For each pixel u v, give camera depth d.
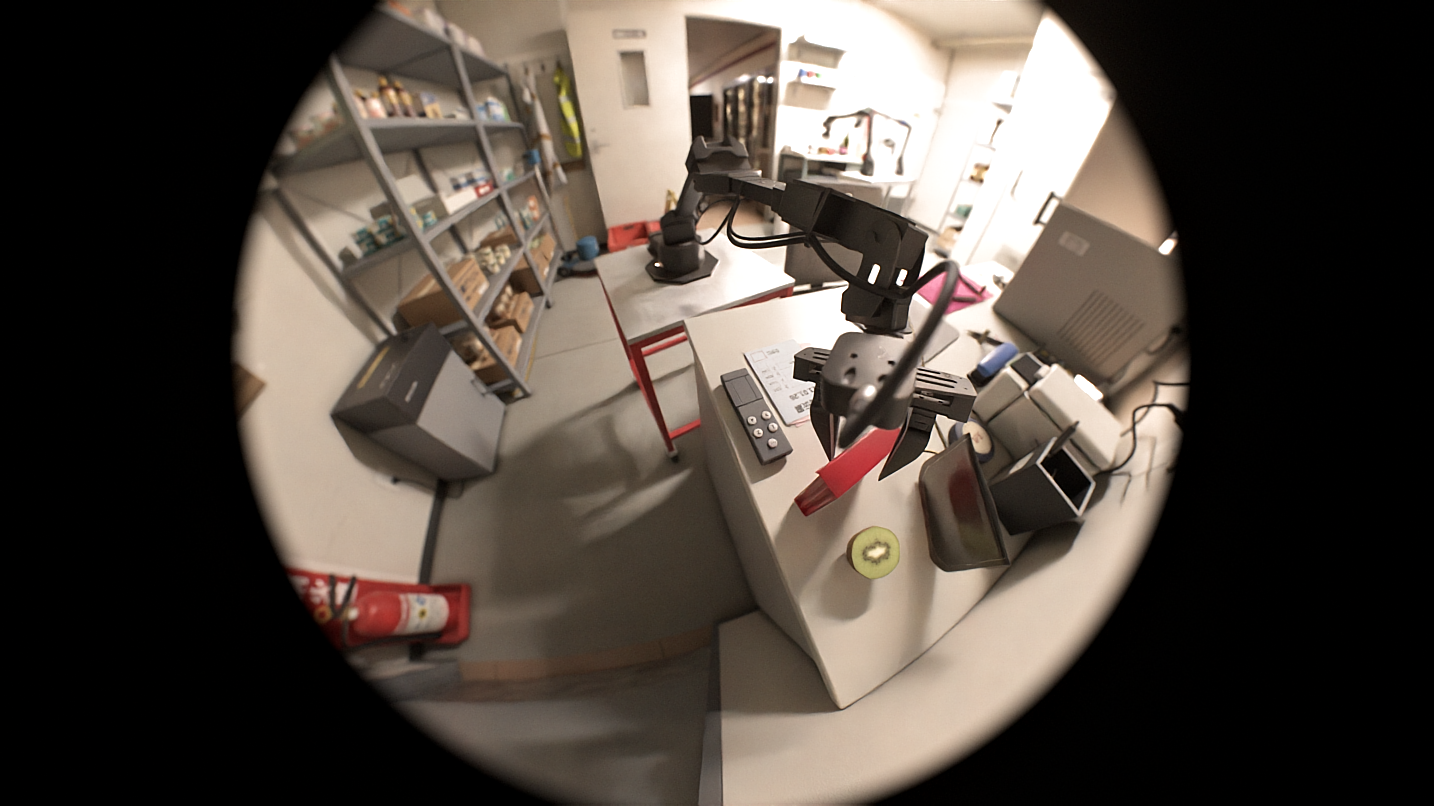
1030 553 0.170
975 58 1.556
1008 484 0.211
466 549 0.695
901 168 2.113
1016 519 0.196
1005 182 1.442
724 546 0.784
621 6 1.169
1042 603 0.103
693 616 0.624
